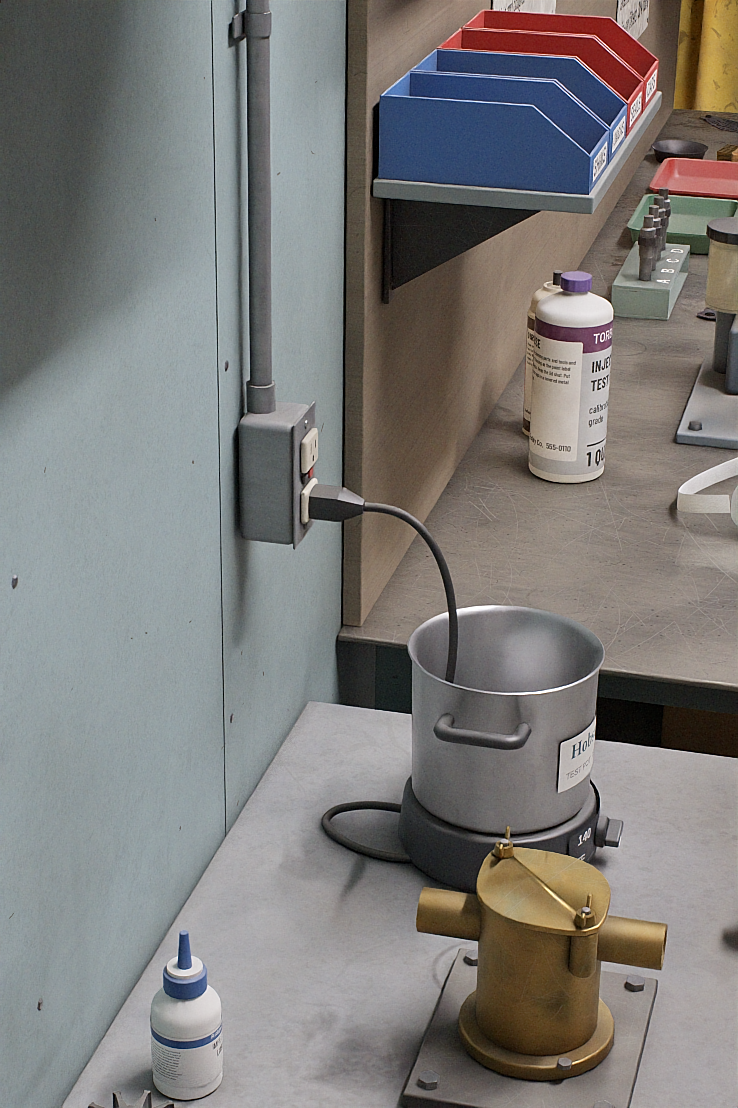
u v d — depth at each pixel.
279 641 1.895
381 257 2.009
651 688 2.067
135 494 1.485
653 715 3.503
